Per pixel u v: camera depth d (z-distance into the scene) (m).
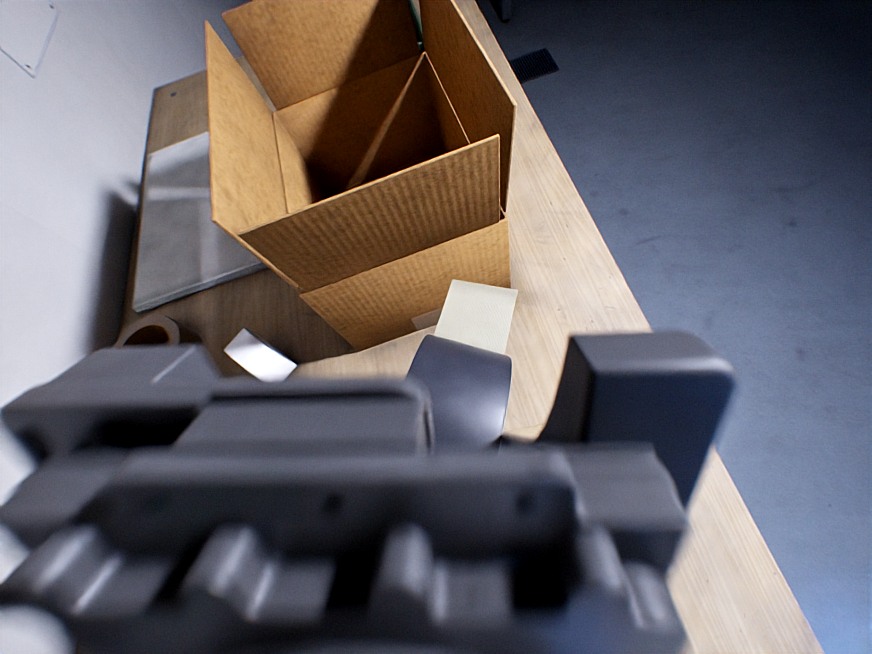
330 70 0.492
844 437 1.118
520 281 0.526
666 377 0.052
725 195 1.495
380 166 0.634
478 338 0.231
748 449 1.151
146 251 0.672
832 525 1.045
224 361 0.567
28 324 0.511
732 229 1.435
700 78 1.750
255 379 0.054
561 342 0.481
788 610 0.345
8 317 0.491
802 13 1.788
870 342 1.201
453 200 0.323
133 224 0.740
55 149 0.625
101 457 0.053
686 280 1.391
